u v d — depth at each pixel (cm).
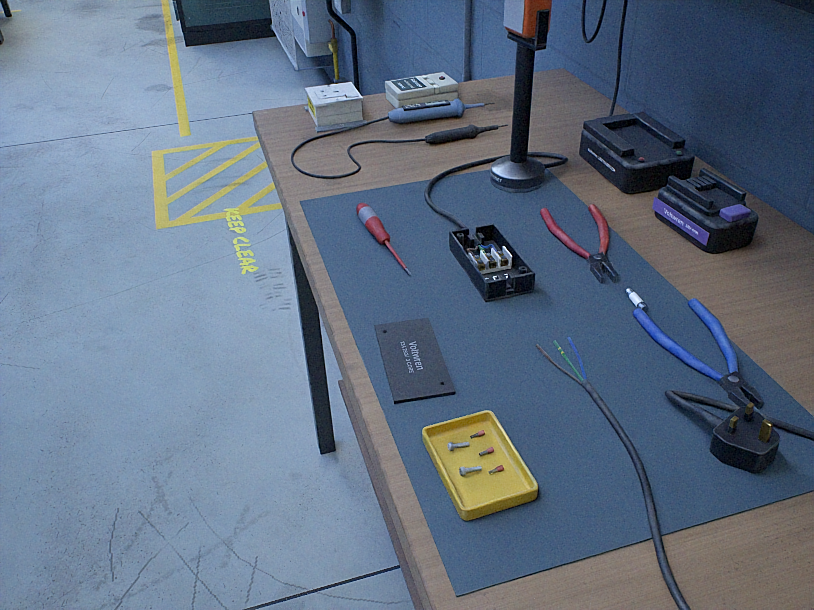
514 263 89.3
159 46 467.4
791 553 57.1
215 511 170.7
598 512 60.5
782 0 93.4
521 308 83.5
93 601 153.1
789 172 97.8
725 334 76.9
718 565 56.5
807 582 55.1
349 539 163.3
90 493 176.2
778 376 73.4
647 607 53.8
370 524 166.4
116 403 201.3
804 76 92.3
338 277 89.8
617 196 104.7
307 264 93.1
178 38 480.4
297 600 151.7
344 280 89.2
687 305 83.0
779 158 99.0
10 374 212.6
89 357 217.7
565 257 91.9
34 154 337.6
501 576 56.0
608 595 54.7
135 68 433.4
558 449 66.2
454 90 135.0
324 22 357.6
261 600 152.0
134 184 309.7
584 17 130.7
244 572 157.4
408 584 131.8
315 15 354.6
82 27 508.2
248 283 246.8
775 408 69.5
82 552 162.8
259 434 190.1
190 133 352.0
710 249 91.3
